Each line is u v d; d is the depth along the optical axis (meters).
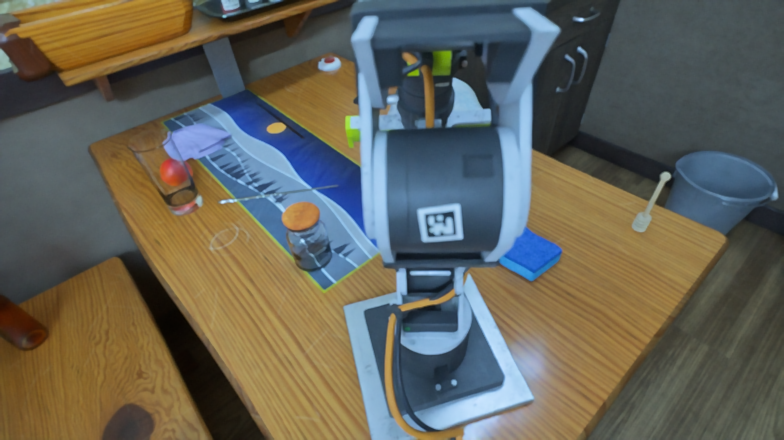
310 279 0.623
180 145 0.889
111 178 0.838
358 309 0.568
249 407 0.493
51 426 0.798
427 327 0.431
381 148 0.166
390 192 0.161
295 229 0.566
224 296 0.610
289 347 0.544
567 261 0.618
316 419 0.476
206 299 0.608
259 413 0.485
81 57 0.736
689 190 1.435
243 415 1.200
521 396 0.472
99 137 0.975
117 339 0.925
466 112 0.481
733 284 1.420
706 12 1.403
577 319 0.548
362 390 0.487
